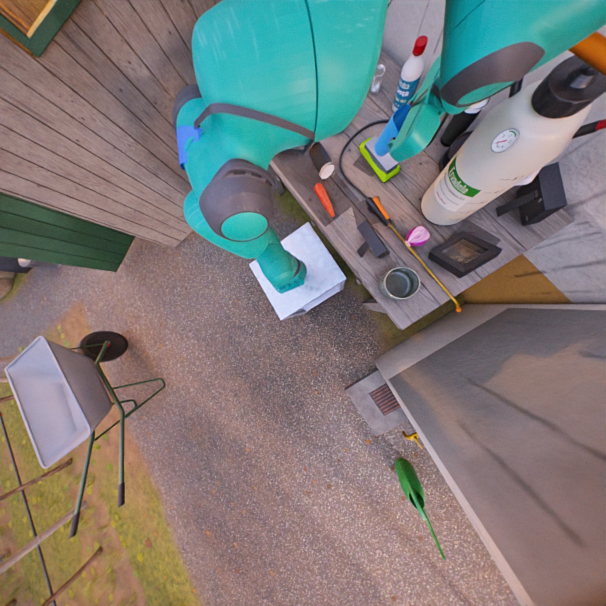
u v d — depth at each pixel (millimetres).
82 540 1992
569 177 512
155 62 881
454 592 1228
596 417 385
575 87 268
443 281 602
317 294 873
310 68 148
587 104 271
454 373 752
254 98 154
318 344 1533
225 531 1624
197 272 1854
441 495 1276
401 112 427
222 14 131
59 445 1412
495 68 198
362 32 147
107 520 1930
